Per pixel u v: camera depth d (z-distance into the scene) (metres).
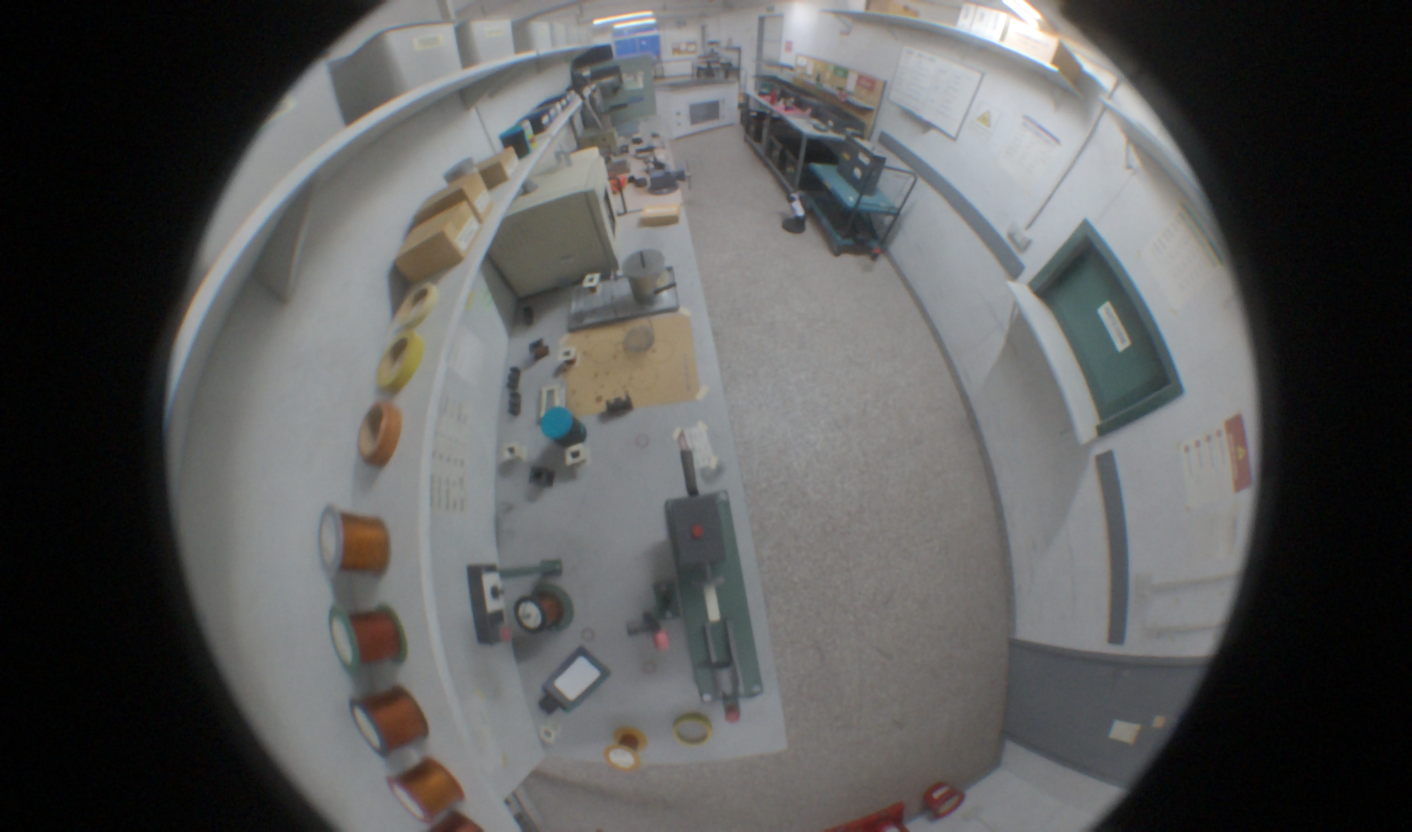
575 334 0.895
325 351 0.224
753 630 0.638
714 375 0.842
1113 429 0.625
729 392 1.818
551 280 0.914
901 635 1.350
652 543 0.705
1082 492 0.840
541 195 0.644
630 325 0.900
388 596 0.234
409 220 0.370
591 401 0.820
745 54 2.821
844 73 1.376
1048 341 0.886
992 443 1.559
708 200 2.492
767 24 2.423
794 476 1.660
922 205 1.584
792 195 2.079
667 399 0.819
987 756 0.870
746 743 0.532
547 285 0.930
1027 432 1.245
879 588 1.451
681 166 1.073
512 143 0.519
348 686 0.127
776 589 1.473
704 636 0.623
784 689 1.287
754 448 1.711
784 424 1.754
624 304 0.925
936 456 1.683
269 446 0.114
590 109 0.892
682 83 2.543
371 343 0.336
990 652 1.230
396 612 0.228
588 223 0.744
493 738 0.365
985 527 1.521
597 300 0.860
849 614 1.413
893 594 1.434
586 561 0.689
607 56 1.148
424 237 0.344
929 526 1.548
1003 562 1.424
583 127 1.652
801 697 1.265
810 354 1.903
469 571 0.398
